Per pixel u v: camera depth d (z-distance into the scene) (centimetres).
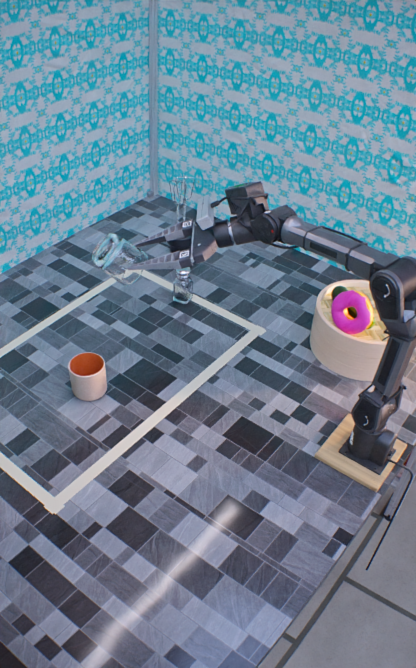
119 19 157.2
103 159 180.6
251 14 146.6
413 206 148.0
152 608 93.8
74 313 153.9
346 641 173.2
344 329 133.2
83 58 154.5
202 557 101.8
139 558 101.2
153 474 115.6
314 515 108.9
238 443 122.3
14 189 157.8
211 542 104.2
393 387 104.5
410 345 97.6
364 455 116.5
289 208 110.9
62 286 163.1
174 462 118.0
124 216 194.5
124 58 166.7
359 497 112.1
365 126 144.7
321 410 129.9
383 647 171.0
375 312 141.4
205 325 151.5
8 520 105.7
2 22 128.0
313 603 184.1
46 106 152.9
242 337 148.3
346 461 117.5
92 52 155.9
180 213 196.8
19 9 129.7
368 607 182.4
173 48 169.1
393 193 149.9
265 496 112.2
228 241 117.4
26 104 147.1
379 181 150.7
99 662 85.9
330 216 166.8
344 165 155.0
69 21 143.9
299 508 110.2
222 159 181.0
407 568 193.5
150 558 101.3
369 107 141.0
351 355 133.8
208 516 108.5
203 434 123.9
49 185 167.7
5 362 138.9
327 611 181.7
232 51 157.2
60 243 180.7
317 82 146.4
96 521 106.7
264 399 132.1
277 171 170.3
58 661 85.4
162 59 174.1
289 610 94.0
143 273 168.7
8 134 147.3
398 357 99.2
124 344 145.1
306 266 174.1
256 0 143.2
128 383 134.8
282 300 160.7
